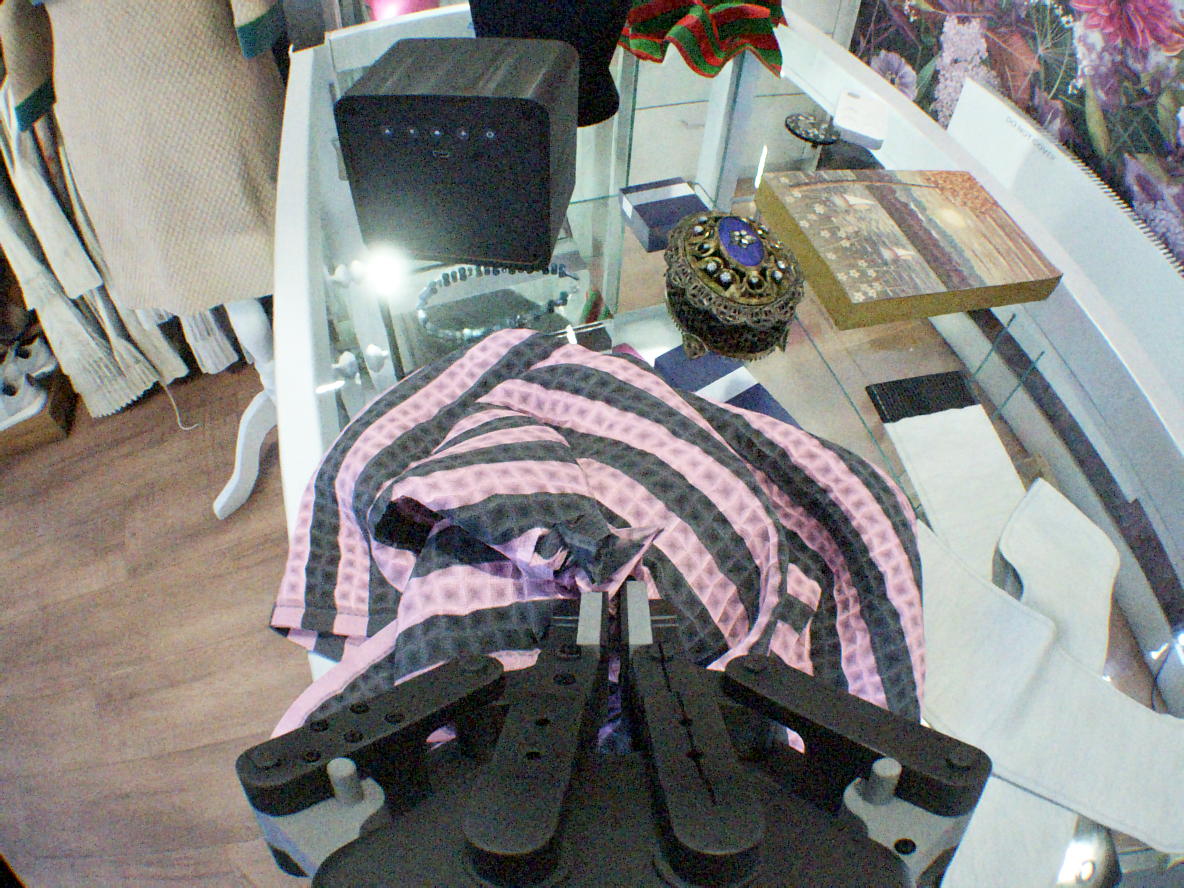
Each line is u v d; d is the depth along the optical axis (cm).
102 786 84.0
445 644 16.2
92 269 92.5
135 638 102.7
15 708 87.5
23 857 68.0
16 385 113.0
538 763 9.0
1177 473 29.7
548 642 14.6
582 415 23.3
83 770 84.7
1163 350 87.0
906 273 31.7
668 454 20.9
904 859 7.6
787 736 20.7
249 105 61.5
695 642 18.5
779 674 12.2
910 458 27.8
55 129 74.9
